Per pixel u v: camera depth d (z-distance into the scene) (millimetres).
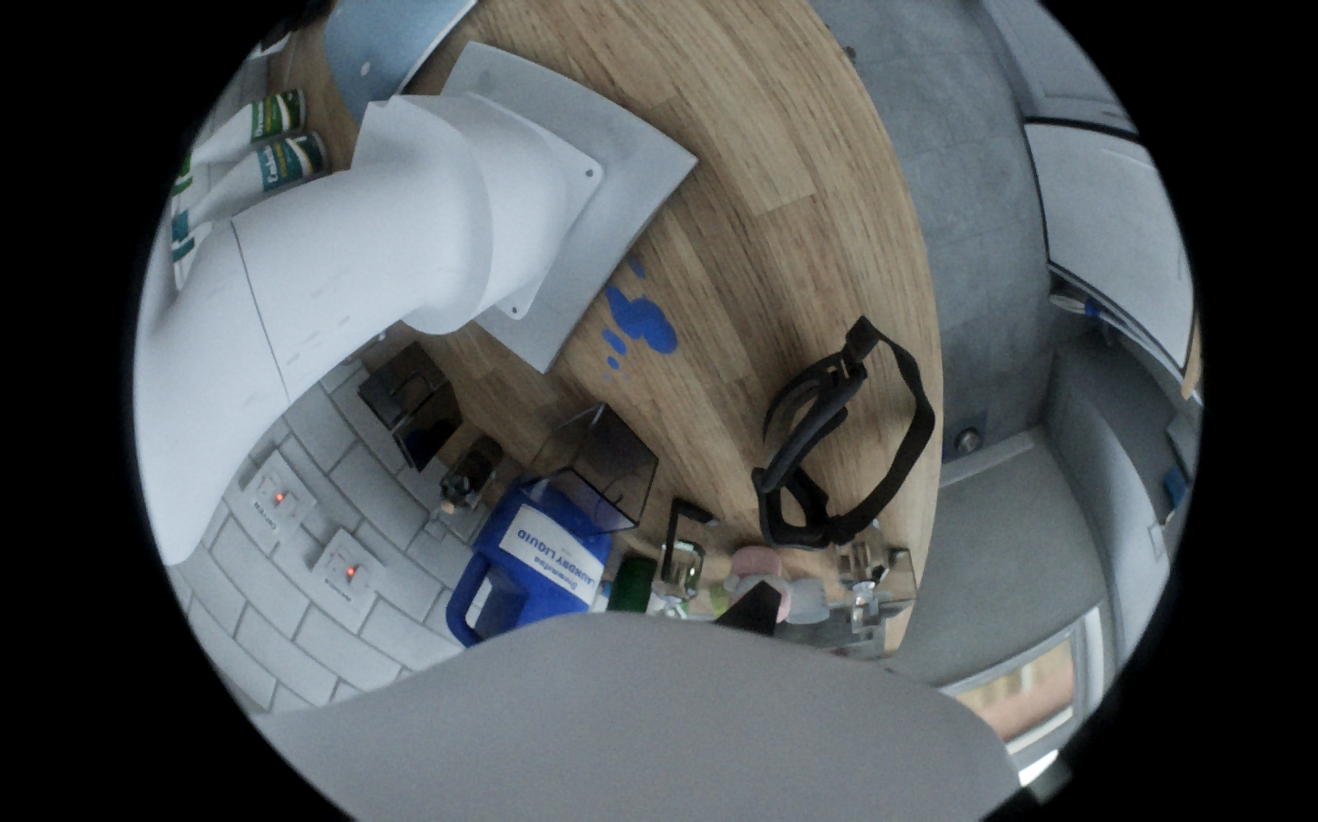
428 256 109
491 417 332
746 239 184
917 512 290
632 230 181
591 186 165
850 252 172
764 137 145
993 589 718
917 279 168
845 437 252
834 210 160
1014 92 320
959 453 1260
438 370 305
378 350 320
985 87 387
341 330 77
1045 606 455
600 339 246
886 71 531
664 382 257
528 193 135
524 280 182
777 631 808
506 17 104
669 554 287
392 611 264
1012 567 713
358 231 71
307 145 131
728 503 330
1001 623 580
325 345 71
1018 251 688
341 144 160
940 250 823
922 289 170
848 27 469
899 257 164
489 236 121
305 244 51
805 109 129
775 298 201
